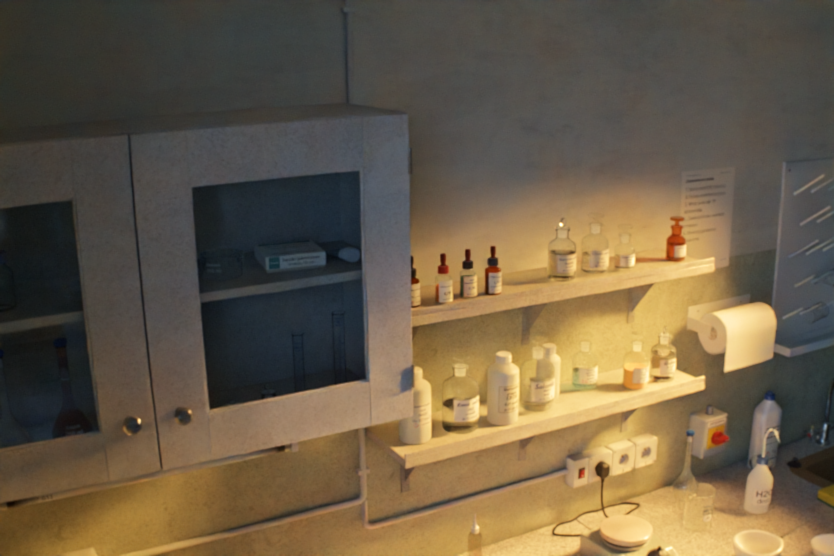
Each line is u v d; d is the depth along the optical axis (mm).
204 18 1803
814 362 2994
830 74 2712
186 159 1553
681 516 2583
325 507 2196
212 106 1855
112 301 1548
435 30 2050
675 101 2431
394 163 1741
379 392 1844
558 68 2229
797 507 2597
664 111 2421
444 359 2270
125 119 1750
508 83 2172
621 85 2332
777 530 2480
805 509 2583
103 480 1612
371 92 2013
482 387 2345
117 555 1980
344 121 1673
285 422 1760
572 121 2285
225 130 1573
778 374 2912
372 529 2289
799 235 2785
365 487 2230
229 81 1859
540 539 2492
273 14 1868
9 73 1652
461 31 2081
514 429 2163
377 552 2313
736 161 2593
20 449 1527
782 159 2687
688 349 2675
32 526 1872
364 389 1826
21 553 1872
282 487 2139
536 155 2258
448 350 2269
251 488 2101
